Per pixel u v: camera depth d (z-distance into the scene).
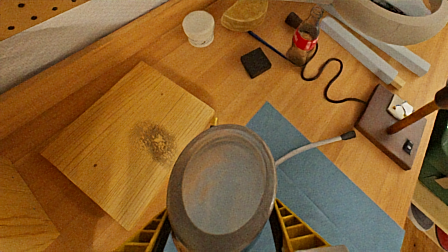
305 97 0.502
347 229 0.375
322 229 0.370
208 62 0.514
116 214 0.329
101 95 0.437
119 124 0.397
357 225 0.380
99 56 0.431
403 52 0.587
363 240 0.370
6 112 0.355
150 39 0.510
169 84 0.452
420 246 1.084
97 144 0.375
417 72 0.581
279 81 0.514
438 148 0.672
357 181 0.420
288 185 0.398
